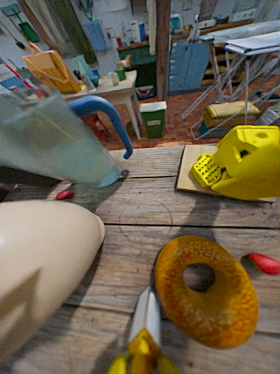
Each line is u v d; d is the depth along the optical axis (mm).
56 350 94
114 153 235
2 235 52
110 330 97
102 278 118
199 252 94
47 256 58
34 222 64
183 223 138
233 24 1411
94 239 93
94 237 94
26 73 2081
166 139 1536
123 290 110
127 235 139
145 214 151
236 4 1454
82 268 75
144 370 54
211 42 936
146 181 182
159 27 724
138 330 71
